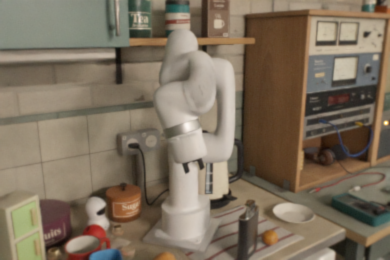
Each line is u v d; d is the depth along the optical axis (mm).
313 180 1418
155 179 1348
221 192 1172
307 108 1306
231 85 917
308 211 1117
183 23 1129
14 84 1023
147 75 1252
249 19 1420
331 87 1360
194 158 710
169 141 720
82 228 1049
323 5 1693
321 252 1039
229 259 899
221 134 921
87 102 1151
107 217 1112
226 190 1193
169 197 994
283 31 1286
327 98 1360
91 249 845
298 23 1227
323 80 1322
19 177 1074
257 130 1469
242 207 1172
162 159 1348
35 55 803
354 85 1443
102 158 1211
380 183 1440
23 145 1062
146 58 1241
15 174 1066
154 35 1240
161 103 700
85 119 1151
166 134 712
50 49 819
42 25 756
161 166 1352
